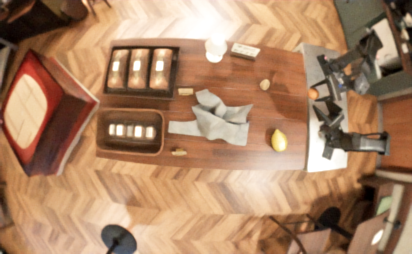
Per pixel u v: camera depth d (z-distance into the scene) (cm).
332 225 142.9
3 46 157.5
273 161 86.1
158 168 158.0
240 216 156.1
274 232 155.0
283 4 171.0
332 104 61.9
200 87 87.9
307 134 92.5
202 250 153.2
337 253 152.3
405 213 82.6
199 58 88.8
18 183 152.4
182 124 85.7
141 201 155.8
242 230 155.1
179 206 156.1
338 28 171.2
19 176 153.2
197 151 86.0
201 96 78.9
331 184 158.7
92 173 156.5
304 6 171.8
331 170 159.7
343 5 150.5
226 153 86.1
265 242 154.2
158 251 152.3
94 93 161.5
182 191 157.0
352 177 159.3
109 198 155.3
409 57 77.5
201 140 86.4
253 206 156.8
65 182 155.1
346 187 158.5
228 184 157.9
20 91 110.5
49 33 165.8
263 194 157.6
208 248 153.4
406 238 64.1
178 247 153.1
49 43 164.8
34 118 109.0
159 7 168.1
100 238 151.8
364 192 158.2
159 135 85.8
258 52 89.6
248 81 88.4
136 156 85.4
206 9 168.5
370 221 85.6
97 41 165.0
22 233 146.2
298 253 94.7
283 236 154.8
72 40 165.1
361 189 158.4
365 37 53.3
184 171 158.2
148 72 87.2
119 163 157.7
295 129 87.3
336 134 59.6
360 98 165.5
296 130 87.3
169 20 167.1
